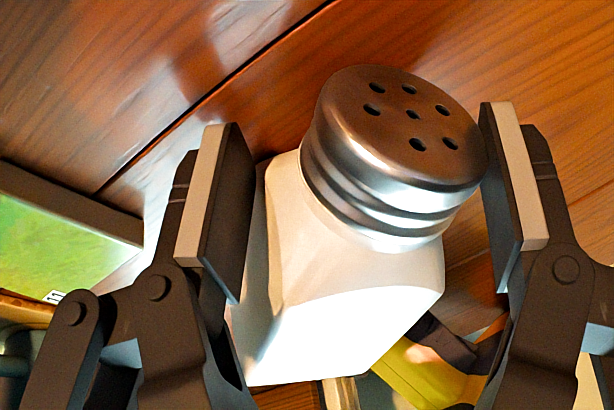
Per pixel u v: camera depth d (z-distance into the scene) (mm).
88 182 129
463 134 99
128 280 182
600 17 104
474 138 99
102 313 84
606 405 72
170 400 66
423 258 109
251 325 131
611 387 71
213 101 113
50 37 87
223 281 96
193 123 118
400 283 108
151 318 81
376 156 86
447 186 87
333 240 102
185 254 89
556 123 142
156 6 88
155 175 132
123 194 136
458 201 92
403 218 92
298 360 132
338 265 102
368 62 110
